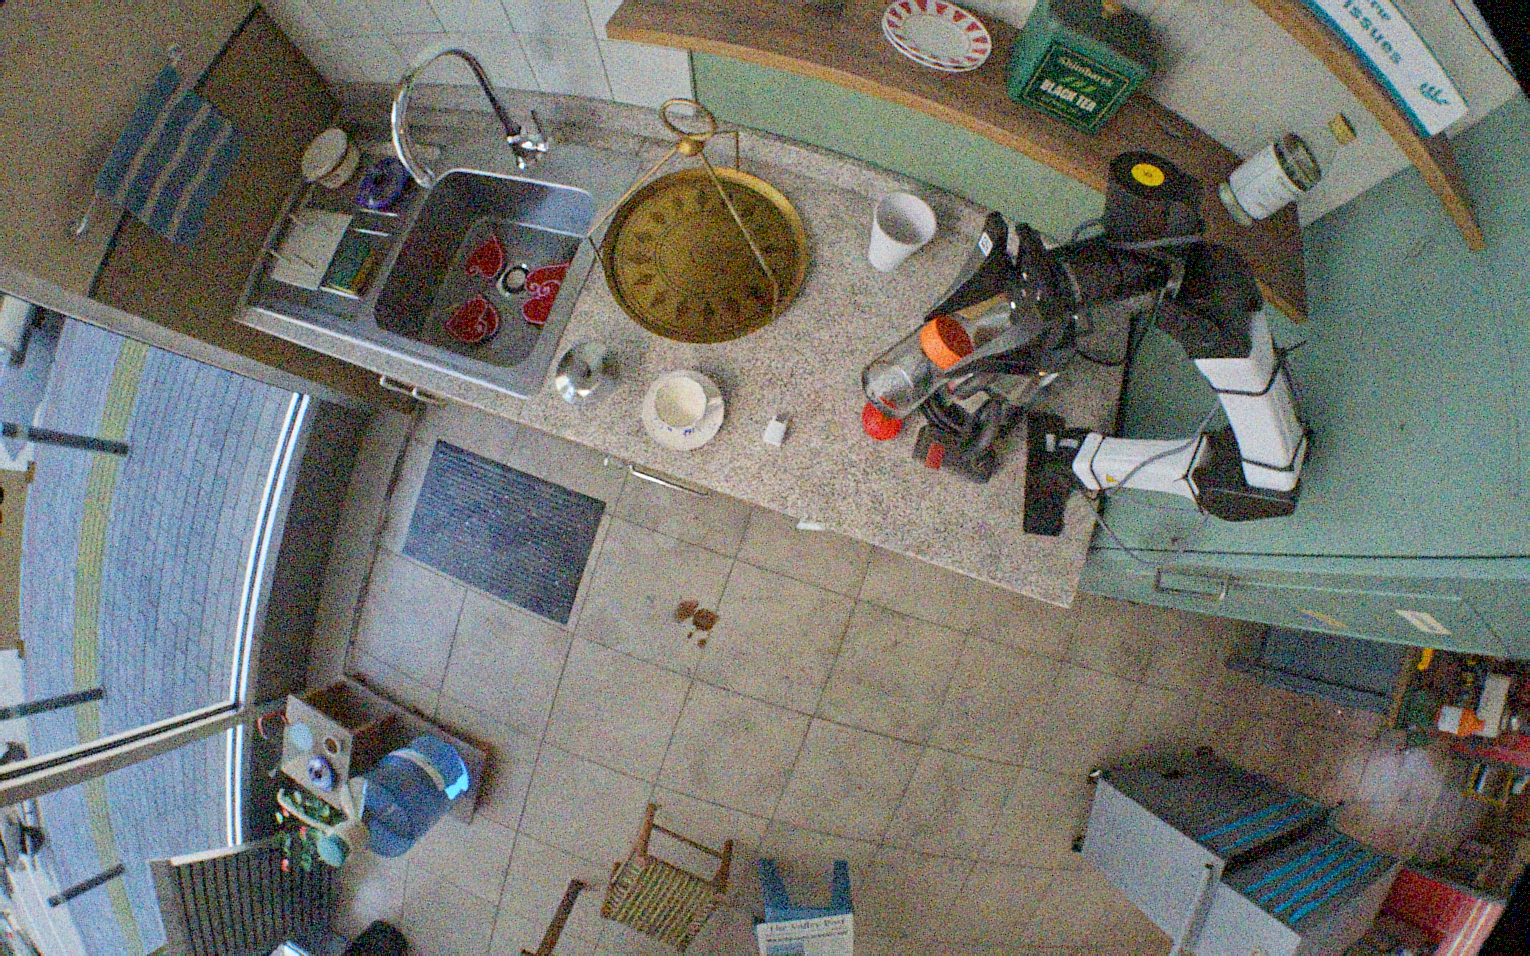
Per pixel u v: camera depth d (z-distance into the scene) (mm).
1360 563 316
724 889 1323
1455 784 1455
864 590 1669
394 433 1713
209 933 935
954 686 1641
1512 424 137
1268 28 251
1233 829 995
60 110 262
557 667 1651
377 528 1688
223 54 535
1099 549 821
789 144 786
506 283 1007
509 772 1621
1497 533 150
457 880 1580
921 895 1576
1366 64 142
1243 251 411
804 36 427
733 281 836
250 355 953
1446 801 1447
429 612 1665
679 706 1642
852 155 783
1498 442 156
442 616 1664
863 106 663
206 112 536
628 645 1658
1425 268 241
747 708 1640
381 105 878
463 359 829
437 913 1564
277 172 822
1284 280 409
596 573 1675
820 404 822
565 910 1406
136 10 295
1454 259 196
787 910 1329
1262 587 536
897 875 1585
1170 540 642
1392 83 133
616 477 1699
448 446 1705
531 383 825
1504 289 130
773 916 1323
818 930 1311
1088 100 374
